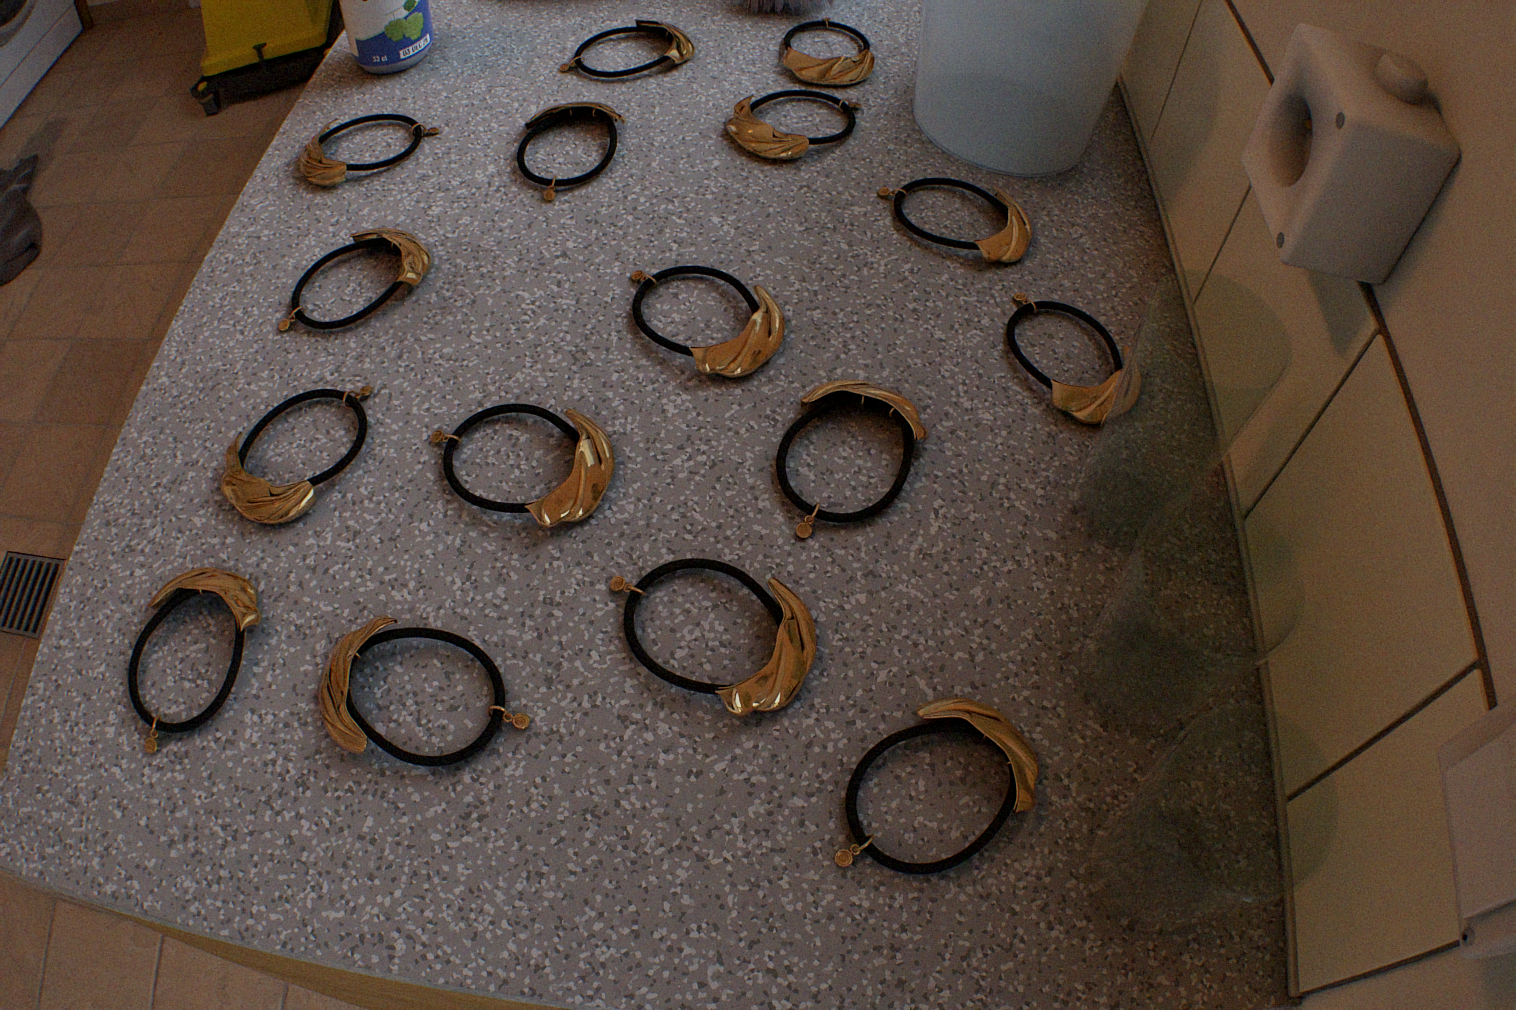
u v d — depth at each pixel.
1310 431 0.427
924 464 0.506
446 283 0.553
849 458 0.505
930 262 0.581
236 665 0.418
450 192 0.594
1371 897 0.332
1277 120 0.370
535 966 0.371
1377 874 0.331
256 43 1.947
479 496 0.482
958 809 0.416
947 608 0.465
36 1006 1.050
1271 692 0.445
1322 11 0.406
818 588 0.467
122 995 1.085
